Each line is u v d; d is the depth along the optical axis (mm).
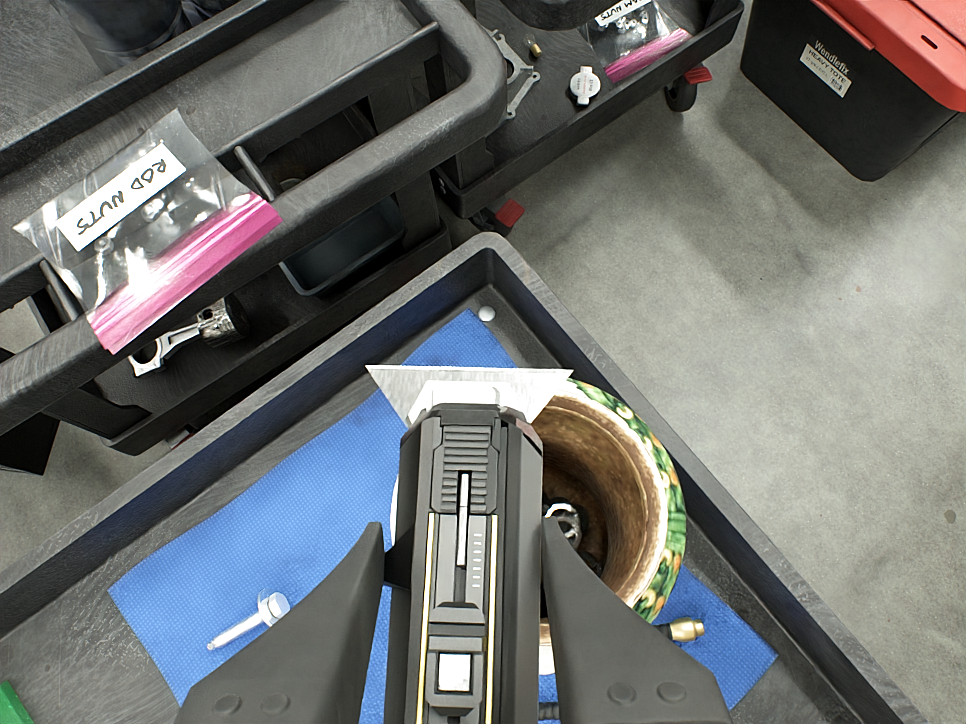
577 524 542
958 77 1133
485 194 1322
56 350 575
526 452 198
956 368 1394
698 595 559
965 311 1427
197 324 1250
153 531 593
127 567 586
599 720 122
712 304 1454
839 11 1223
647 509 332
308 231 620
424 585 183
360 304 1280
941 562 1292
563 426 405
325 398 615
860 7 1186
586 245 1504
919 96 1242
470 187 1280
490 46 643
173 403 1185
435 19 657
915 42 1155
